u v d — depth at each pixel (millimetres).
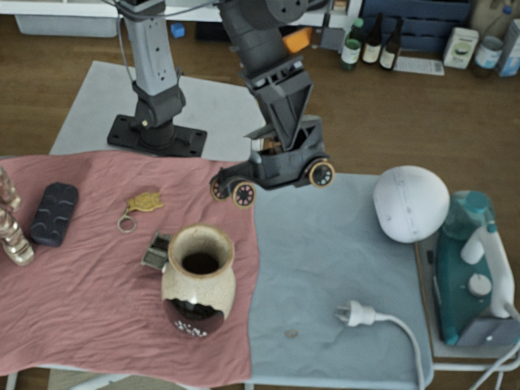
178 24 2700
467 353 969
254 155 904
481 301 973
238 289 1029
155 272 1050
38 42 2703
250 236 1089
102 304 1015
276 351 965
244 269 1051
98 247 1081
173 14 895
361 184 1154
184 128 1354
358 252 1068
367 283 1033
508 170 2260
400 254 1064
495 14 2464
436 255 1068
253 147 1333
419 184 1005
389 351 960
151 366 952
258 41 858
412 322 988
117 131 1351
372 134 2372
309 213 1118
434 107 2452
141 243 1085
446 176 2249
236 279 1040
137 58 1164
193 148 1321
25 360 956
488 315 912
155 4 1100
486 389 1774
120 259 1066
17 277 1046
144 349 969
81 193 1148
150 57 1151
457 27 2533
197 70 2588
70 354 964
